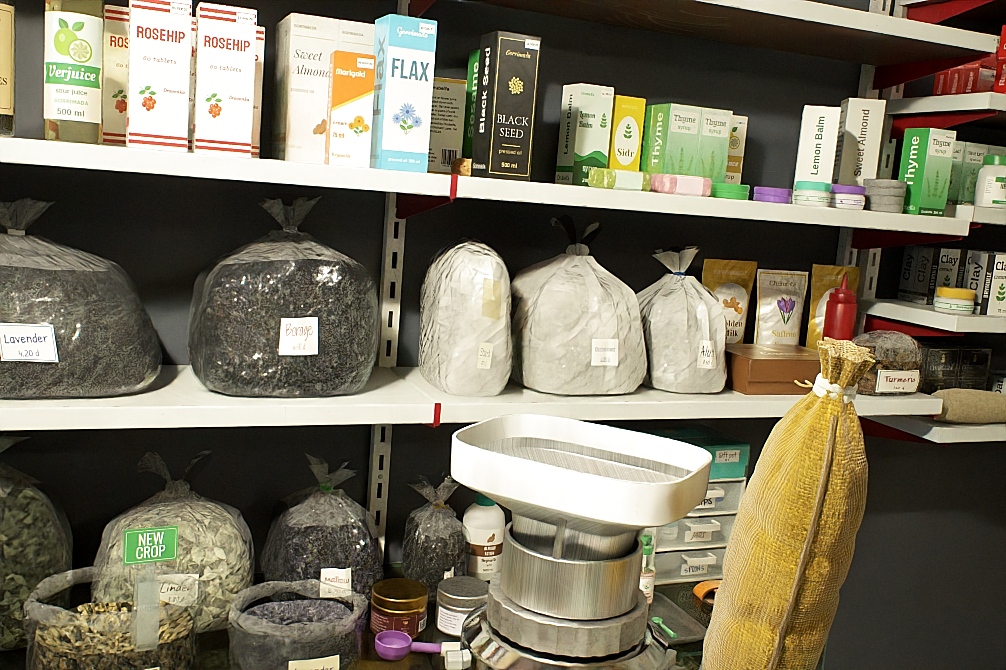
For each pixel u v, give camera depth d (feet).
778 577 2.078
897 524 7.153
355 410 4.423
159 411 4.102
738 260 6.242
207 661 5.250
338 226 5.243
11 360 3.924
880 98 6.446
